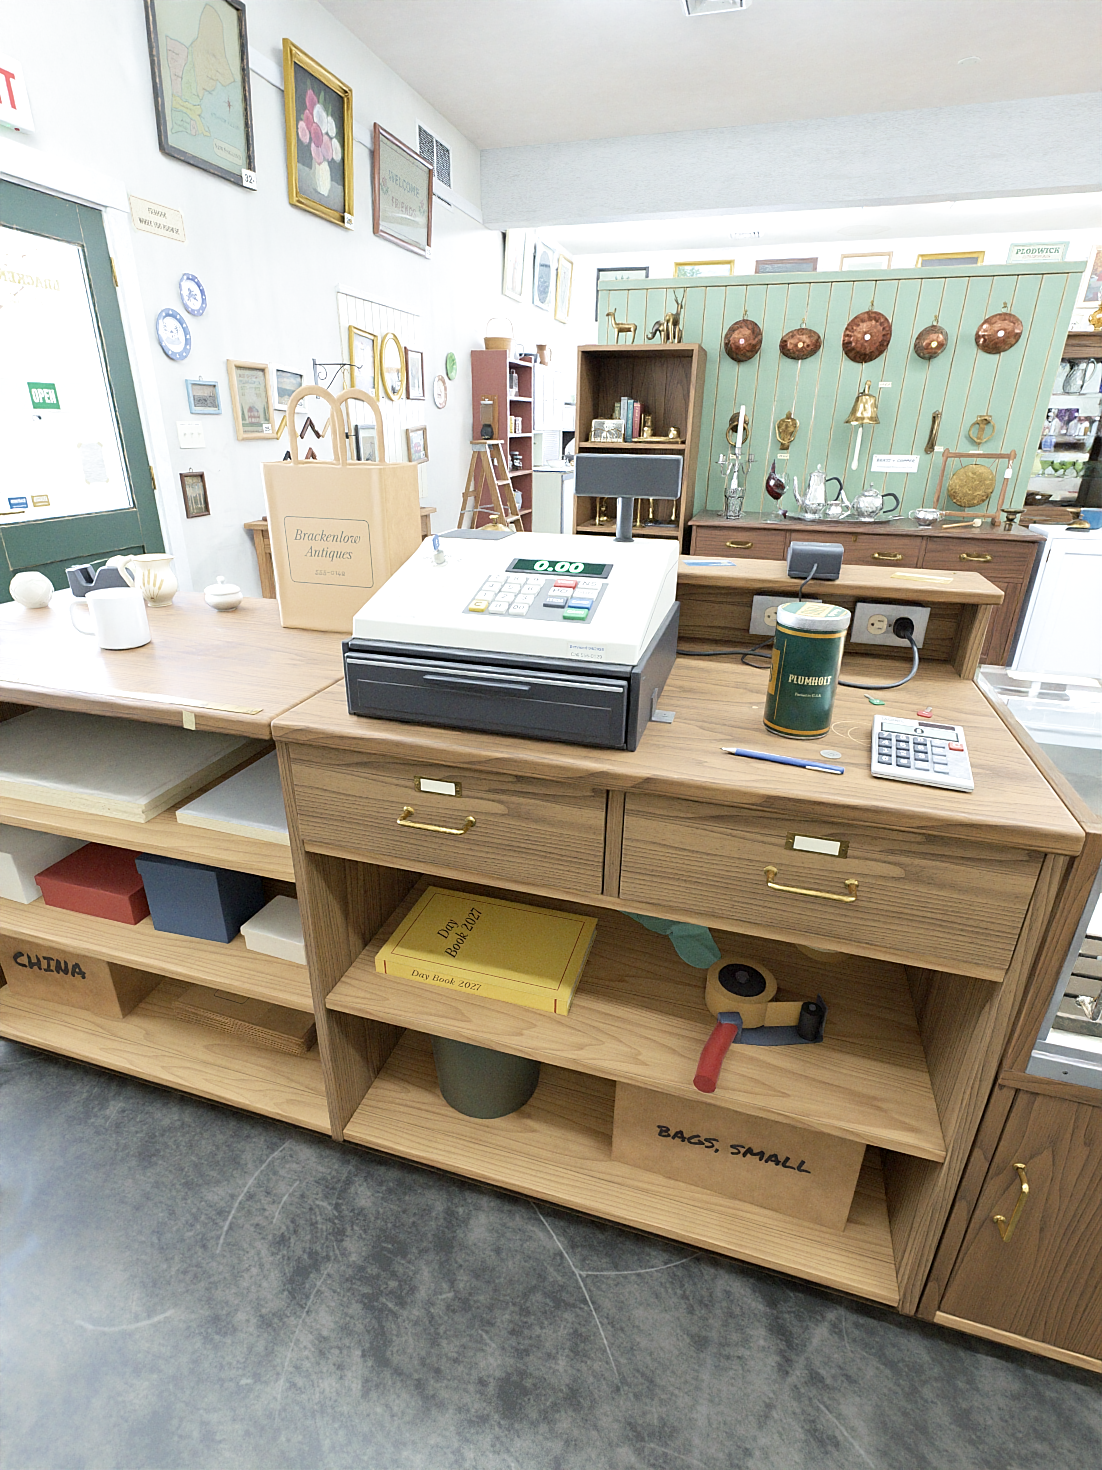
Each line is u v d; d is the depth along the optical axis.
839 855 0.835
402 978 1.242
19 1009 1.580
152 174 2.998
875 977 1.257
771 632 1.300
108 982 1.521
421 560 1.091
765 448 3.459
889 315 3.133
